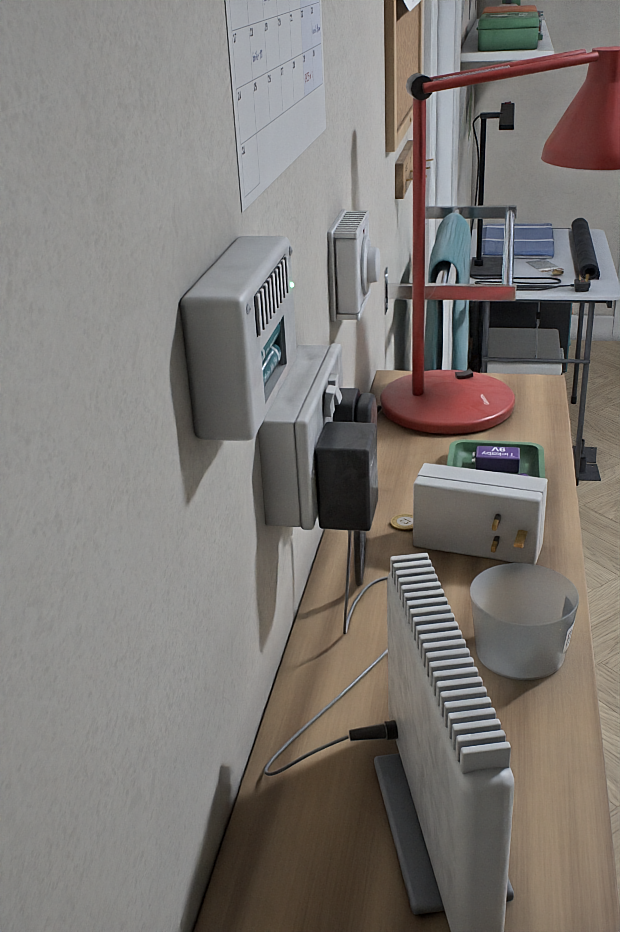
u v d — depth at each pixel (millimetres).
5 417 318
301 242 768
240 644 637
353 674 741
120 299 409
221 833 612
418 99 978
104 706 413
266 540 697
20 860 343
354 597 829
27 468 335
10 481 323
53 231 345
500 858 486
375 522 934
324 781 648
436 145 2754
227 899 571
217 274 513
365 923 552
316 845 602
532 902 559
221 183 546
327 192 869
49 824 365
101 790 414
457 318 1441
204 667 557
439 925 549
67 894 384
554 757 657
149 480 454
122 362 415
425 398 1129
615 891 563
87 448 383
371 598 826
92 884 409
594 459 3529
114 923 436
